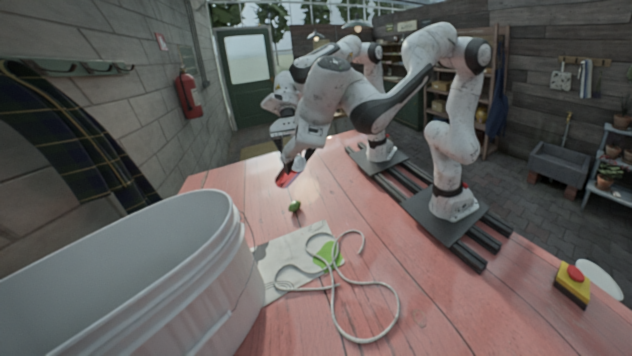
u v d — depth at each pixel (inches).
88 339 10.12
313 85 15.31
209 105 98.88
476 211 30.94
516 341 15.89
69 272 14.28
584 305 17.46
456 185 29.18
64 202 27.15
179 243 18.56
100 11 38.75
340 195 38.51
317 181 42.78
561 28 76.14
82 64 31.88
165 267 17.91
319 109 16.32
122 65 38.34
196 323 13.14
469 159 24.65
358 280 22.34
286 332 16.95
